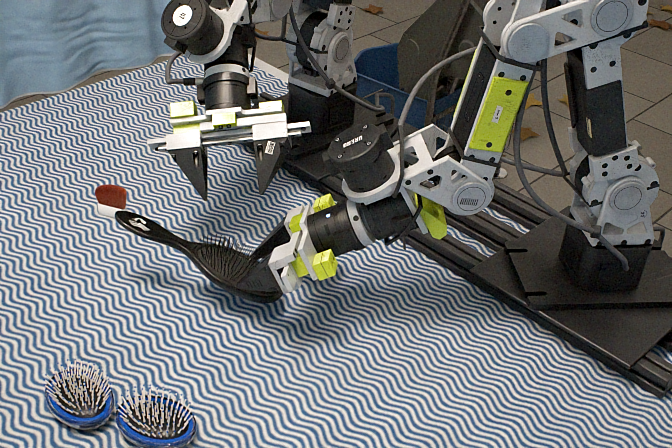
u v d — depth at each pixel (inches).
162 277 43.56
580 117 38.01
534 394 38.39
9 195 48.68
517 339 41.28
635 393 38.80
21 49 56.58
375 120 54.51
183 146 41.90
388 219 38.21
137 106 58.06
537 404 37.91
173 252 45.28
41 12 55.60
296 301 42.63
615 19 33.43
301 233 39.48
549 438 36.36
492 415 37.24
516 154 36.55
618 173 37.91
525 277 42.26
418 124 100.55
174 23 40.46
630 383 39.30
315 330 40.99
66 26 57.37
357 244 38.90
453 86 97.70
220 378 38.10
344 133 37.66
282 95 60.57
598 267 40.80
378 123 54.21
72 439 34.89
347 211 38.69
